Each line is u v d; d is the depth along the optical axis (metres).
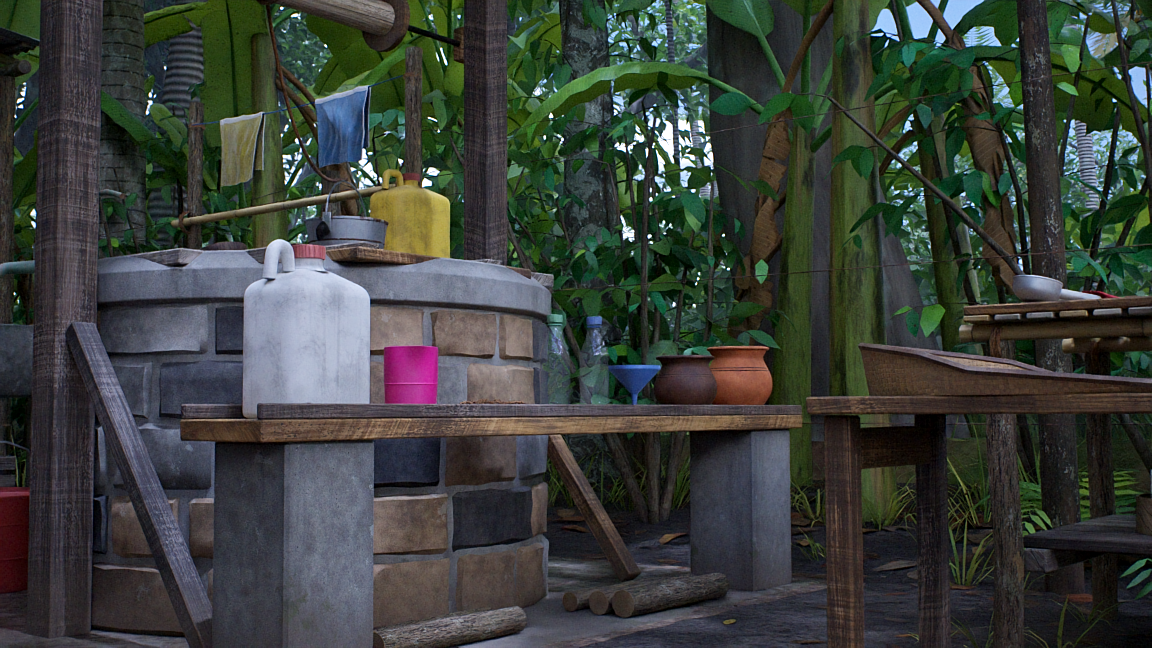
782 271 5.070
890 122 5.832
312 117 6.273
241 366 2.513
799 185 5.048
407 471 2.580
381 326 2.574
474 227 3.581
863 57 4.294
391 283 2.577
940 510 2.041
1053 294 2.241
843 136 4.291
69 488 2.535
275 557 1.997
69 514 2.532
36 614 2.523
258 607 2.017
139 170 7.109
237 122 4.999
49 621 2.493
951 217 4.261
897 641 2.457
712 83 5.101
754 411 3.118
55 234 2.545
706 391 3.017
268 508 2.013
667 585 2.815
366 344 2.177
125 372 2.577
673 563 3.732
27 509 3.147
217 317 2.522
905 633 2.545
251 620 2.026
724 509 3.170
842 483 1.797
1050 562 2.242
